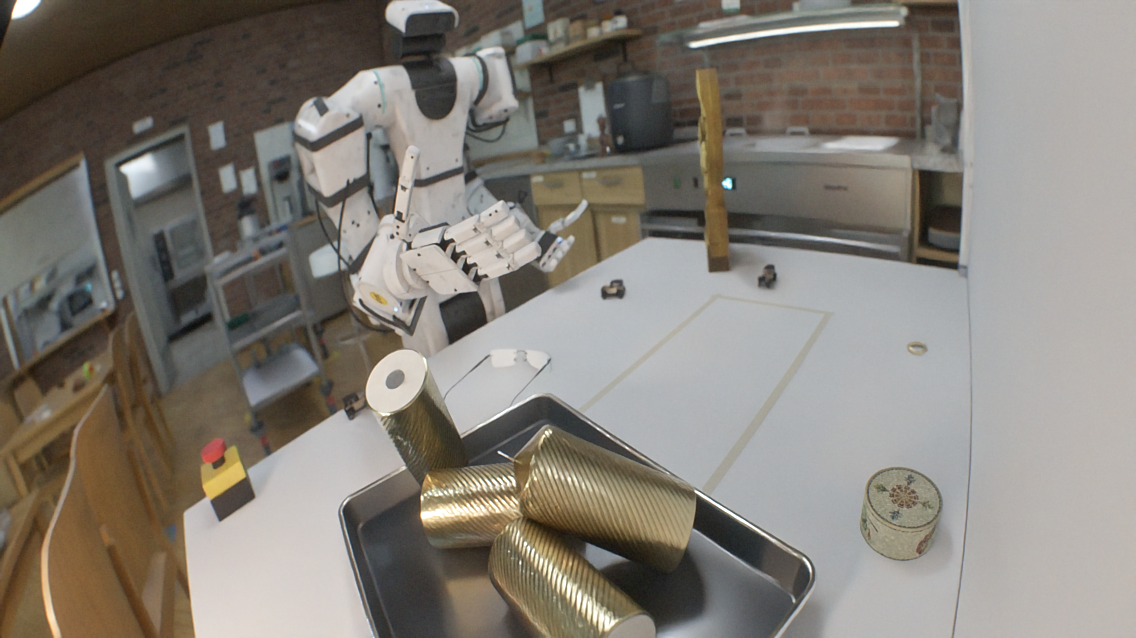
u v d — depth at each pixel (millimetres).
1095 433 97
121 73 2372
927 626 280
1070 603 88
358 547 429
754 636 316
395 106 781
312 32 3926
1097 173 105
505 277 3086
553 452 352
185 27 2707
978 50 533
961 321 663
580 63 2908
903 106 1770
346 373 2963
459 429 629
